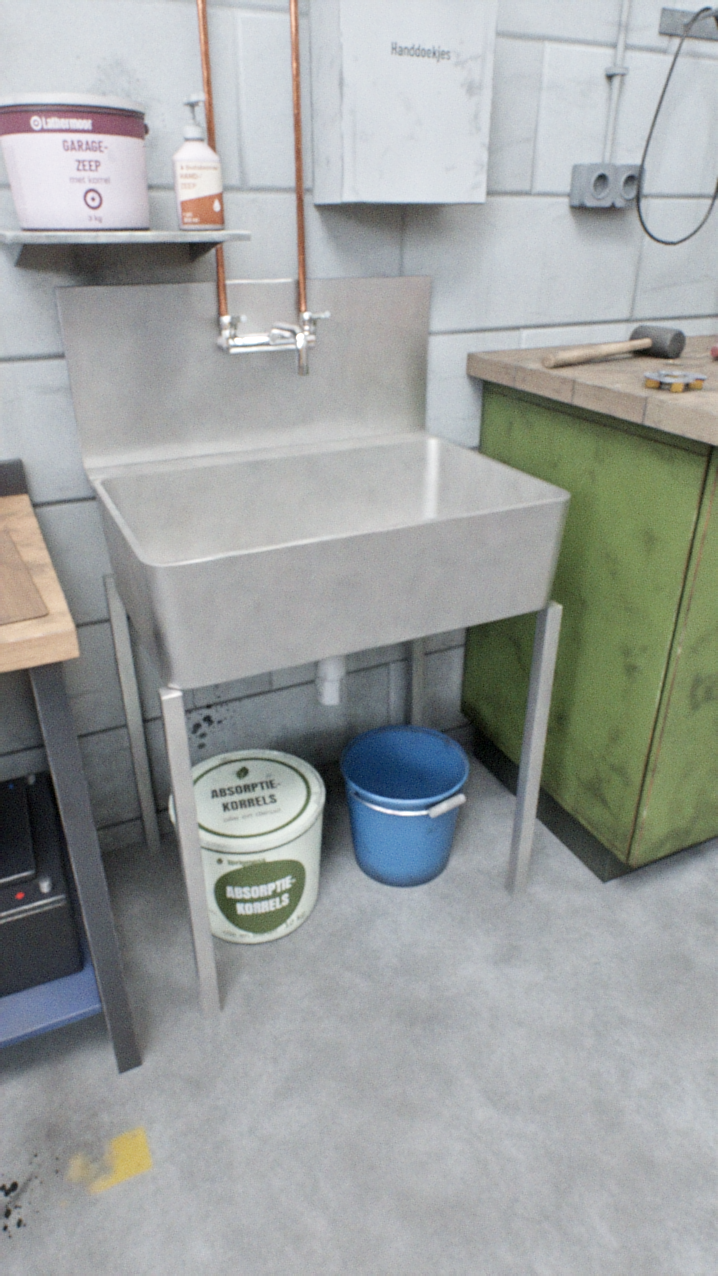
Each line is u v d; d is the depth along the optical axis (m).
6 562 1.107
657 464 1.309
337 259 1.477
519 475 1.403
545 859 1.792
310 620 1.167
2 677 1.536
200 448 1.499
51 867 1.298
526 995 1.478
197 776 1.624
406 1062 1.360
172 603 1.060
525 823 1.596
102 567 1.530
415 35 1.254
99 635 1.585
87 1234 1.129
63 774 1.056
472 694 2.016
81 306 1.314
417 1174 1.200
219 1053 1.375
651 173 1.684
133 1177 1.197
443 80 1.301
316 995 1.478
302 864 1.535
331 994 1.480
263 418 1.527
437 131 1.331
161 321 1.377
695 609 1.325
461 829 1.881
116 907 1.668
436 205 1.510
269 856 1.465
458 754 1.736
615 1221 1.144
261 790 1.584
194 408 1.463
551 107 1.531
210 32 1.246
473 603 1.291
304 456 1.521
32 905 1.228
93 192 1.074
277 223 1.406
